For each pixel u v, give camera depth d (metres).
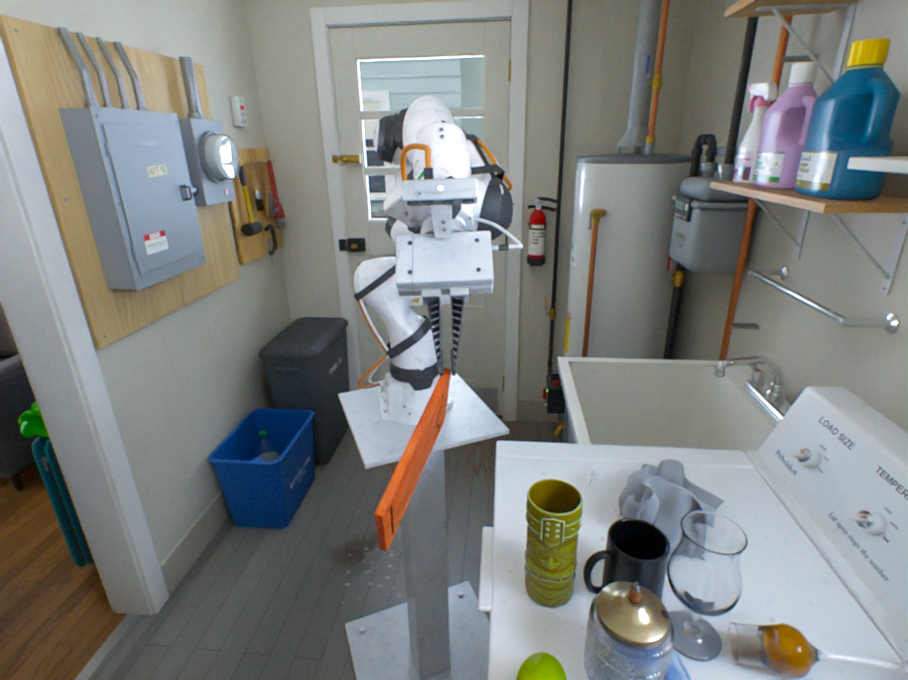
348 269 2.658
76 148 1.346
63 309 1.343
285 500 2.070
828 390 0.950
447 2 2.173
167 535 1.803
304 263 2.688
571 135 2.328
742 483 0.932
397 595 1.789
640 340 2.065
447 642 1.482
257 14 2.279
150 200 1.521
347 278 2.677
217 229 2.050
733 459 1.005
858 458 0.806
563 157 2.326
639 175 1.834
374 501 2.262
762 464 0.988
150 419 1.705
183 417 1.882
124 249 1.438
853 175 0.906
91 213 1.409
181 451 1.874
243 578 1.871
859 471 0.795
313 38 2.277
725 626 0.660
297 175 2.523
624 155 1.928
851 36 1.151
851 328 1.133
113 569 1.664
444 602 1.422
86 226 1.409
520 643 0.643
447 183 0.587
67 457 1.508
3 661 1.584
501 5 2.157
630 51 2.184
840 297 1.172
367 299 1.091
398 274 0.661
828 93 0.951
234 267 2.185
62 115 1.318
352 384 2.909
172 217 1.623
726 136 1.797
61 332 1.356
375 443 1.101
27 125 1.248
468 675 1.502
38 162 1.279
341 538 2.053
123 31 1.554
